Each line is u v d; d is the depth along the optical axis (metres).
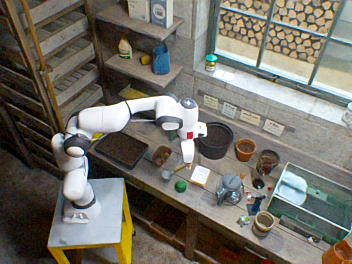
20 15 1.653
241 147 1.989
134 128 2.207
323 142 1.765
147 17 1.668
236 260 2.182
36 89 1.935
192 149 1.372
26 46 1.708
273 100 1.765
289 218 1.694
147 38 1.976
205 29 1.855
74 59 2.120
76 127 1.306
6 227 2.580
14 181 2.885
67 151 1.286
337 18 1.469
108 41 2.191
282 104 1.749
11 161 3.039
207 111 2.093
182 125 1.306
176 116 1.277
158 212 2.480
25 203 2.733
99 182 1.959
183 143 1.393
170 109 1.280
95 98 2.489
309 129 1.759
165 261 2.417
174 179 1.921
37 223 2.609
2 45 1.790
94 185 1.943
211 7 1.773
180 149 2.084
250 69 1.907
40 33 2.040
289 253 1.622
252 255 2.261
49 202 2.744
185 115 1.272
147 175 1.937
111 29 2.098
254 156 2.055
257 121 1.900
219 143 1.984
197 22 1.722
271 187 1.866
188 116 1.275
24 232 2.554
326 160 1.835
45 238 2.523
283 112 1.780
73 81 2.343
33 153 2.774
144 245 2.499
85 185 1.556
